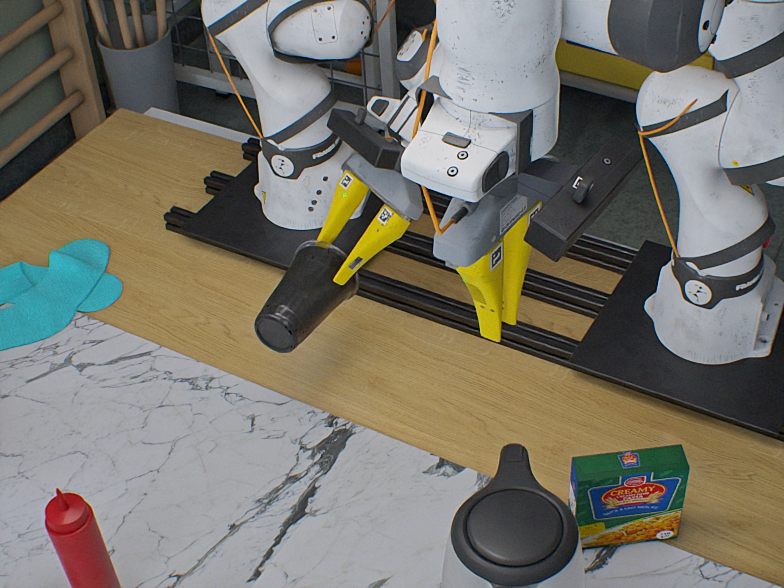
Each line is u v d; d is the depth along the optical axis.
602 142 3.357
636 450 1.372
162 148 2.126
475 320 1.702
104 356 1.726
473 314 1.719
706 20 0.823
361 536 1.462
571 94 3.551
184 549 1.459
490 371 1.668
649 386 1.579
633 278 1.742
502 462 1.219
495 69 0.825
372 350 1.711
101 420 1.630
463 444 1.570
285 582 1.416
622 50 0.850
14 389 1.683
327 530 1.472
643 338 1.648
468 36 0.813
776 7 1.272
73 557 1.303
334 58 1.676
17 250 1.929
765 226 1.491
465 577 1.142
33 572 1.441
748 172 1.403
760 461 1.518
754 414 1.531
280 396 1.648
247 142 2.130
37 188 2.057
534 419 1.596
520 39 0.808
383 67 3.036
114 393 1.668
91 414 1.640
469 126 0.859
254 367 1.697
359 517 1.485
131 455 1.580
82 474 1.558
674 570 1.398
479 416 1.605
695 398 1.558
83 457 1.581
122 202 2.011
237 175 1.987
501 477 1.203
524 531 1.145
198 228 1.885
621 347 1.637
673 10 0.810
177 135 2.155
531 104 0.846
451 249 0.906
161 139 2.148
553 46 0.832
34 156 3.376
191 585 1.419
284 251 1.830
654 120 1.444
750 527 1.441
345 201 1.576
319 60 1.711
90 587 1.341
